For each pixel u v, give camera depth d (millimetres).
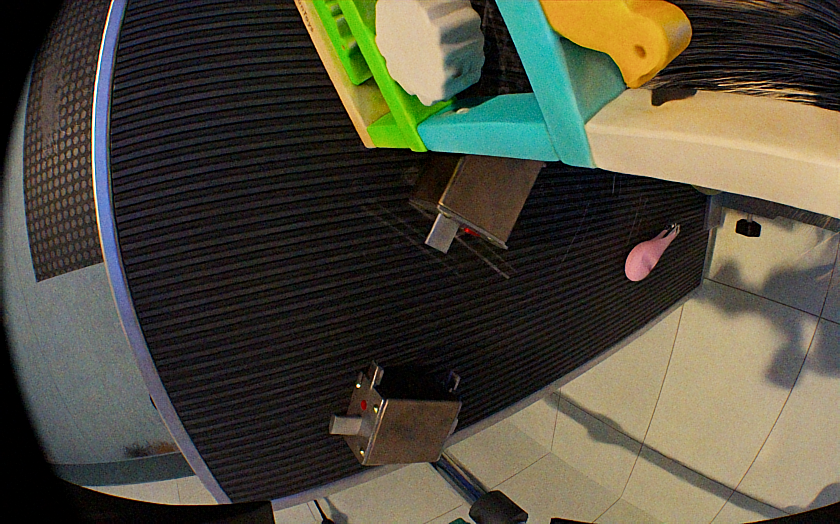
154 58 84
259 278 142
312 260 157
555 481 847
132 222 96
